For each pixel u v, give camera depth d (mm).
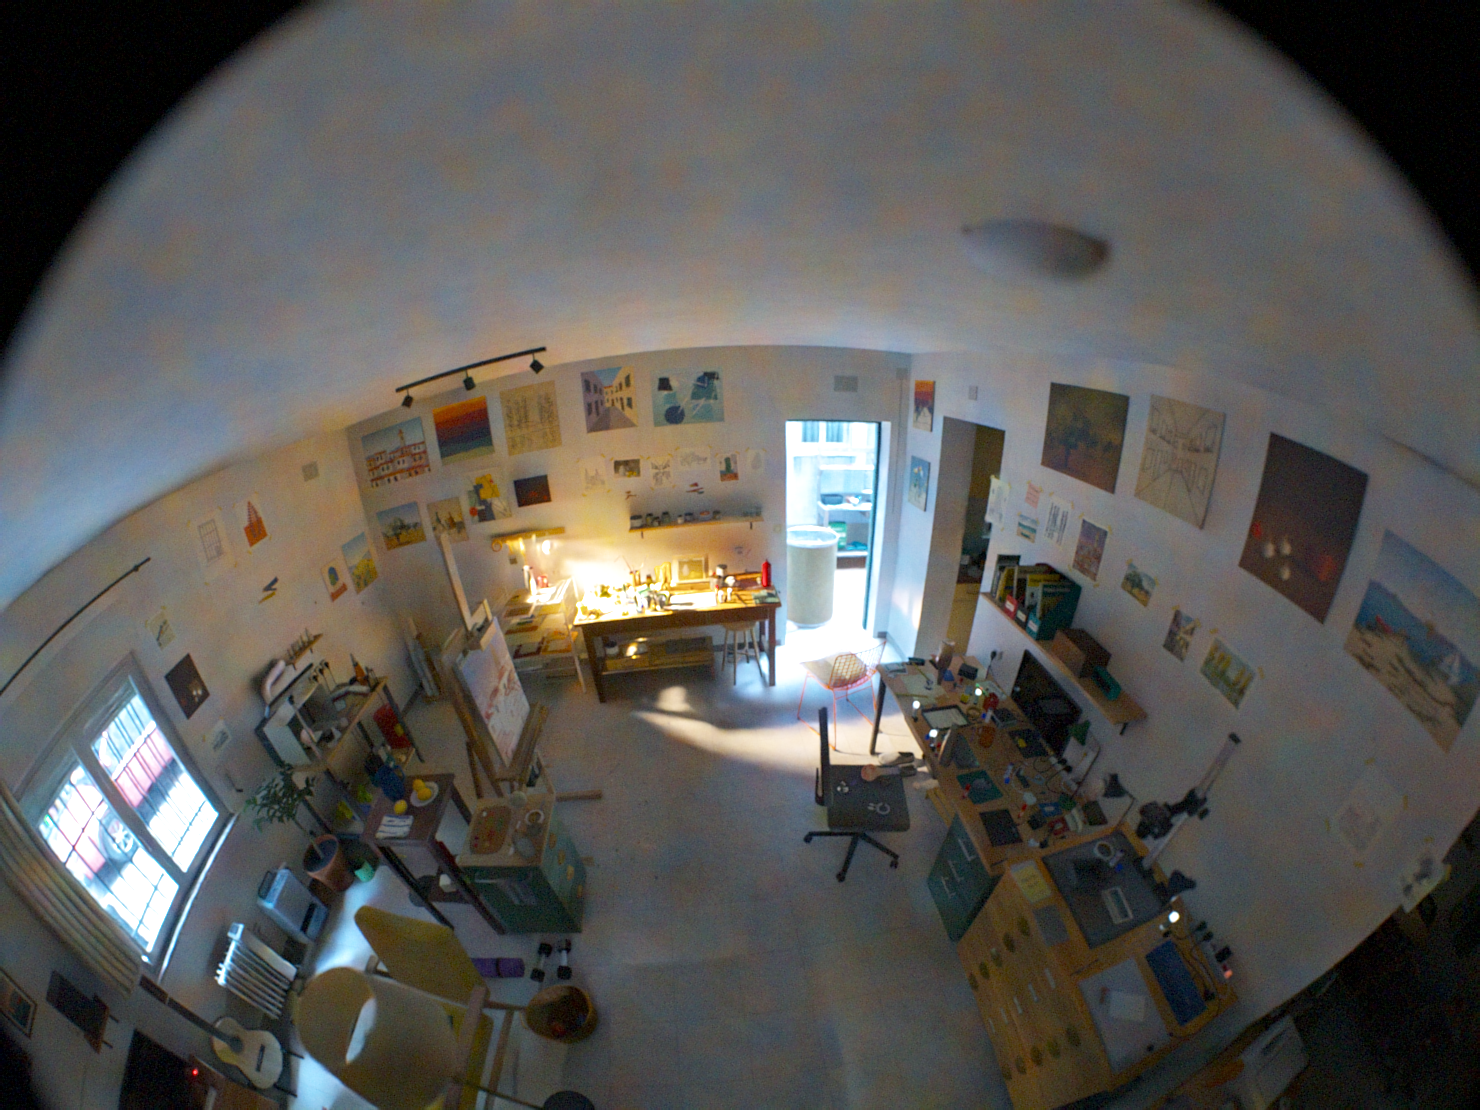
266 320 330
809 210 513
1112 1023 1044
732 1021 1959
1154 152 126
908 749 3470
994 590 2474
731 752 3500
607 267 767
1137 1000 1080
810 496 6069
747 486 3736
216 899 1356
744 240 675
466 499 3365
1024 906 1545
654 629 3677
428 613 3899
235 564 1753
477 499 3387
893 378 3298
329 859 2237
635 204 451
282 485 2102
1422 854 333
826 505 5789
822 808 3053
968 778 2203
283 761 2019
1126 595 1694
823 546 4496
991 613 2855
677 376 3112
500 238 461
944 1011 1924
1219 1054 855
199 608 1470
